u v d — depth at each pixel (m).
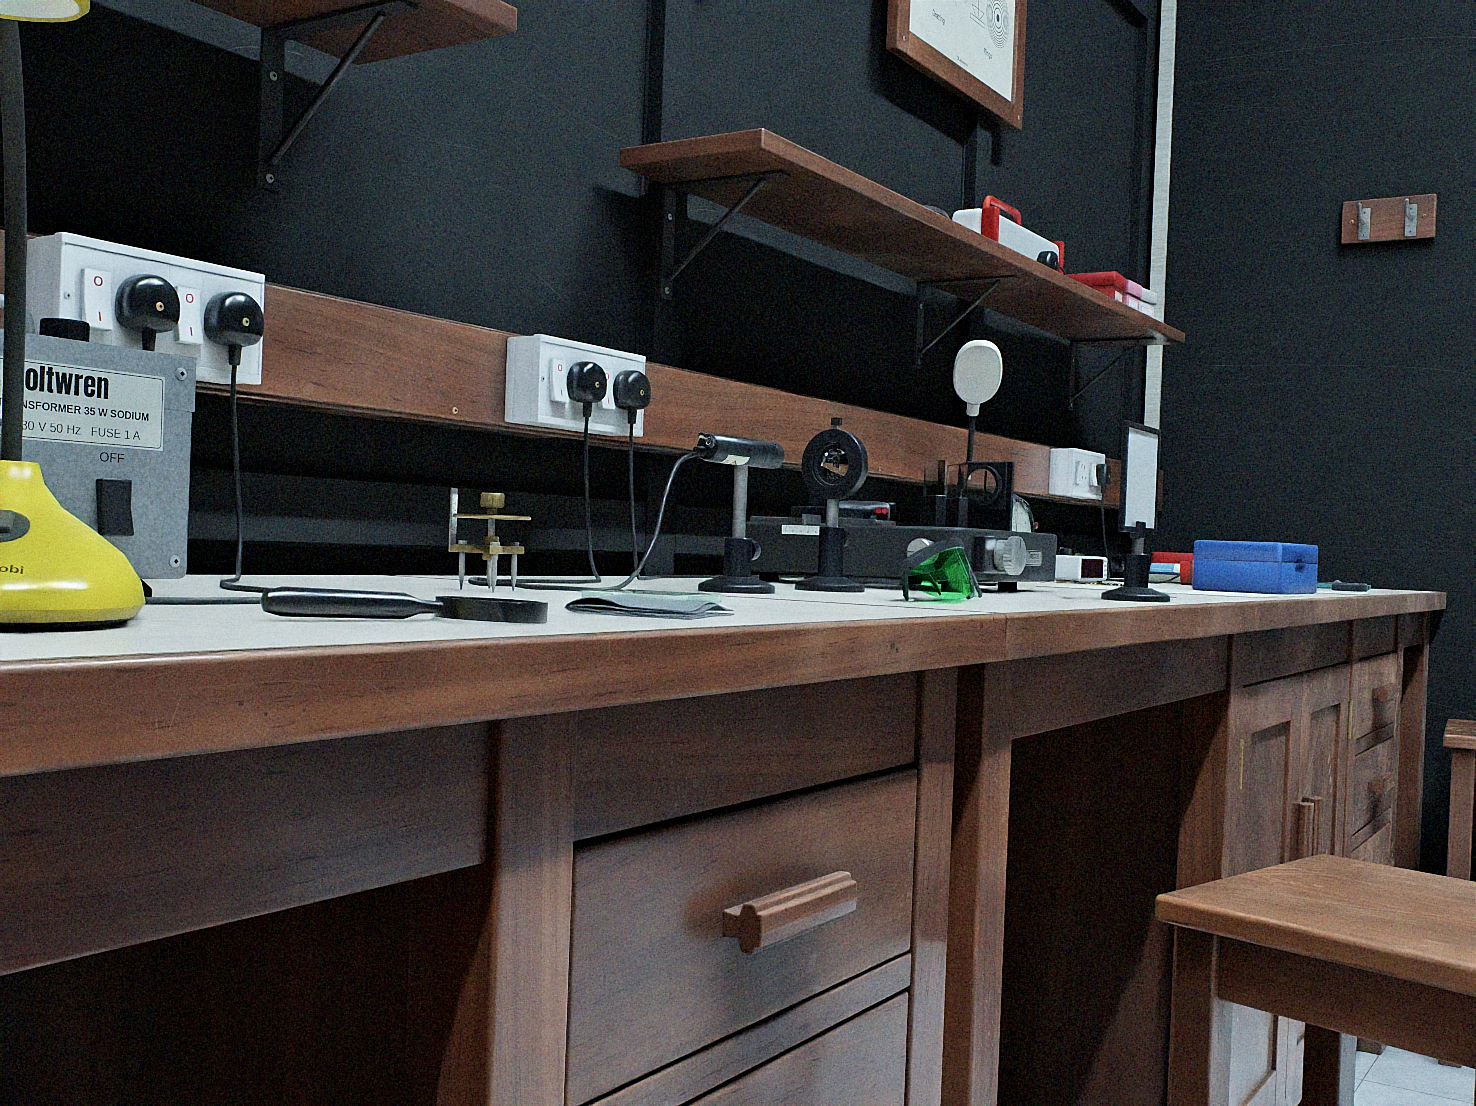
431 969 0.682
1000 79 2.594
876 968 0.985
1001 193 2.716
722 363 1.964
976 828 1.117
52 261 1.036
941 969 1.064
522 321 1.628
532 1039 0.685
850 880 0.897
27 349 0.733
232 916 0.547
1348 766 2.327
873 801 0.969
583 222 1.710
